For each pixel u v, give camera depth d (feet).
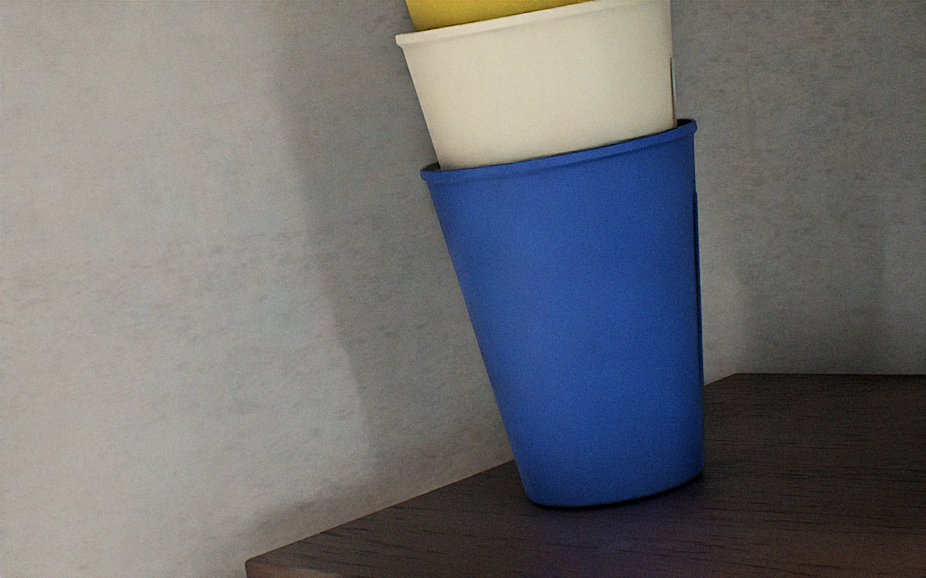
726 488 2.105
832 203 2.505
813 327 2.563
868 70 2.425
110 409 2.263
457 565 2.017
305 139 2.444
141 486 2.281
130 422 2.277
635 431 2.109
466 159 2.116
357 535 2.209
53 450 2.217
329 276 2.454
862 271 2.488
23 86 2.220
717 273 2.671
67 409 2.230
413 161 2.541
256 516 2.371
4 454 2.180
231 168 2.378
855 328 2.512
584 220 2.063
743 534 1.926
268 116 2.413
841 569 1.754
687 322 2.133
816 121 2.501
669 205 2.099
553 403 2.116
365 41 2.506
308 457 2.421
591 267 2.072
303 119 2.443
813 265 2.546
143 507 2.281
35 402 2.207
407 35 2.128
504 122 2.074
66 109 2.251
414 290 2.530
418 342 2.530
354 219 2.481
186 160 2.341
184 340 2.326
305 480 2.416
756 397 2.500
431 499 2.309
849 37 2.438
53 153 2.238
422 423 2.527
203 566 2.324
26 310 2.207
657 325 2.102
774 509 1.989
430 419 2.535
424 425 2.529
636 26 2.076
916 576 1.689
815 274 2.546
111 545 2.253
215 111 2.369
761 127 2.570
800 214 2.547
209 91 2.365
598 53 2.056
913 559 1.737
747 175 2.602
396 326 2.511
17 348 2.198
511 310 2.112
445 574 1.992
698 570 1.841
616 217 2.067
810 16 2.477
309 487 2.419
